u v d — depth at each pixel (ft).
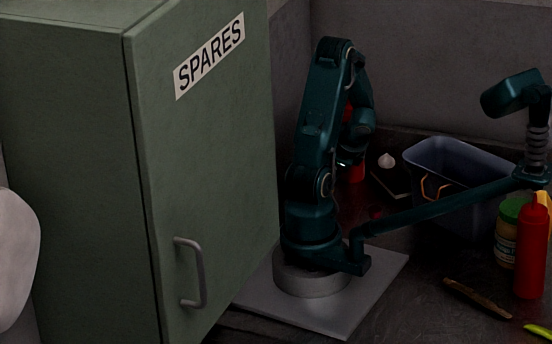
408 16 7.198
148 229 4.374
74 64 4.109
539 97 5.215
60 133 4.313
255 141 5.152
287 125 7.441
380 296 6.437
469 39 7.101
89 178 4.369
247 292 6.472
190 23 4.341
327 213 6.248
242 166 5.057
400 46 7.330
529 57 6.992
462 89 7.298
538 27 6.869
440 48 7.217
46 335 4.964
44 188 4.502
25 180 4.525
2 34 4.183
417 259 6.747
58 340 4.947
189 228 4.638
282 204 7.396
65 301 4.795
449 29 7.124
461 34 7.107
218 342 6.420
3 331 4.288
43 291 4.823
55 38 4.085
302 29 7.411
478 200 5.651
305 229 6.258
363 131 6.662
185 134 4.459
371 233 6.033
